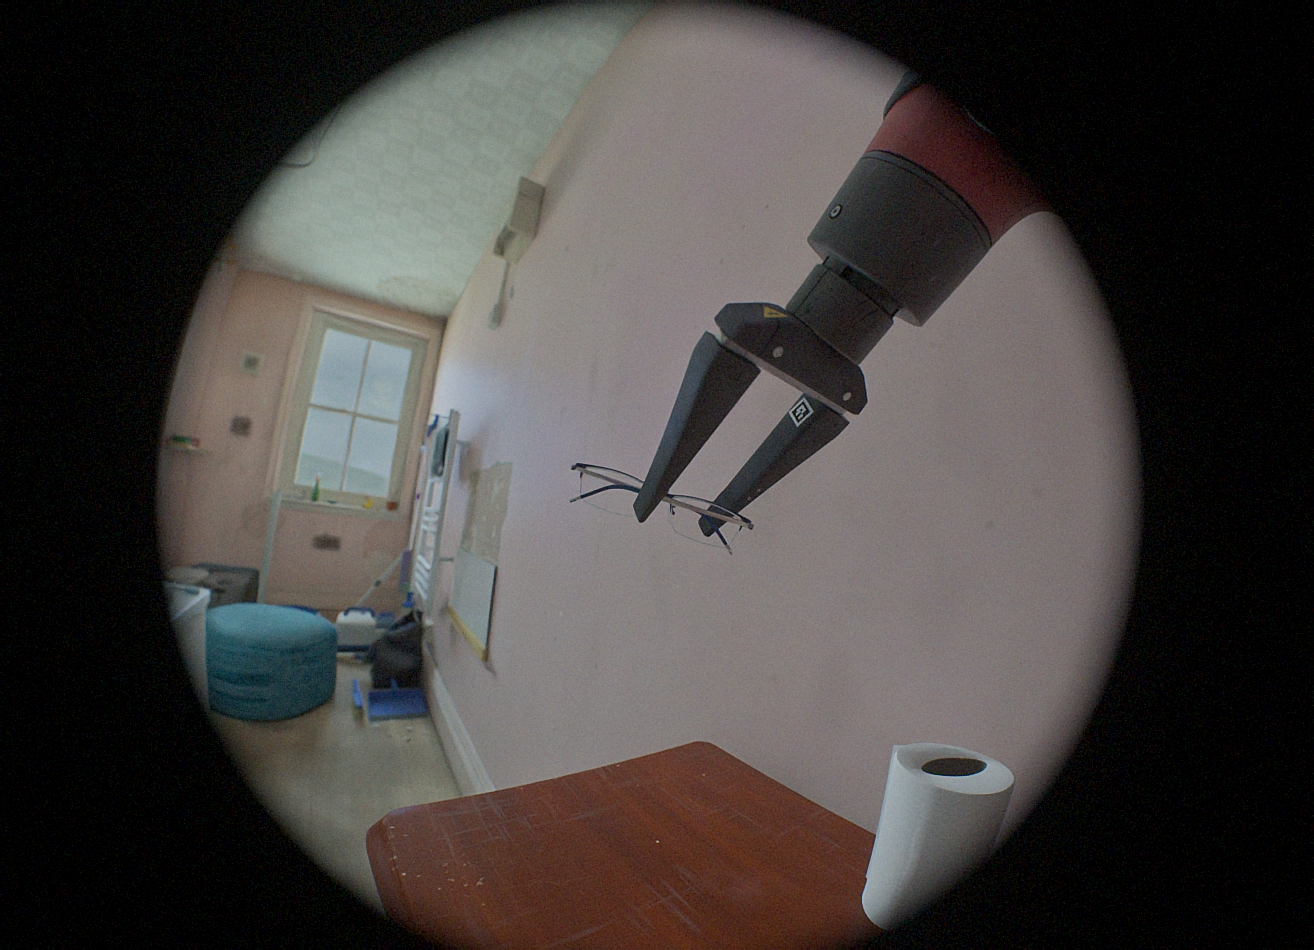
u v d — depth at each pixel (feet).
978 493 1.067
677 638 1.975
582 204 3.955
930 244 0.587
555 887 0.779
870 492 1.325
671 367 2.326
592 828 0.988
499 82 4.643
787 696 1.458
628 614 2.330
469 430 6.646
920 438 1.216
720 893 0.808
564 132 5.074
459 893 0.712
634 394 2.611
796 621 1.478
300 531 10.215
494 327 6.191
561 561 3.137
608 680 2.400
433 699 6.072
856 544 1.340
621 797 1.136
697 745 1.500
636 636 2.240
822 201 1.613
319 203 6.959
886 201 0.589
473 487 5.838
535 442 3.981
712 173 2.263
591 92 4.474
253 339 9.466
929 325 1.225
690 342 2.215
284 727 4.797
